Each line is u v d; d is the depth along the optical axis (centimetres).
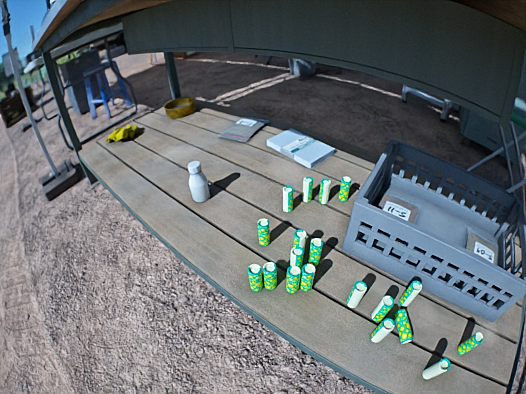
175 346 62.1
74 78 185.5
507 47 14.5
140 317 68.5
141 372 55.6
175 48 52.9
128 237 92.5
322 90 189.9
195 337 64.2
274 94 186.0
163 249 87.6
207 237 63.1
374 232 48.3
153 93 220.3
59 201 113.0
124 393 50.3
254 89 197.5
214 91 201.9
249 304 49.6
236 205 70.6
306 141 88.0
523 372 32.8
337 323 44.8
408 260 51.9
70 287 75.5
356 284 43.7
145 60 386.2
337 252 57.0
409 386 32.4
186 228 65.7
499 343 31.4
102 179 87.2
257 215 67.3
